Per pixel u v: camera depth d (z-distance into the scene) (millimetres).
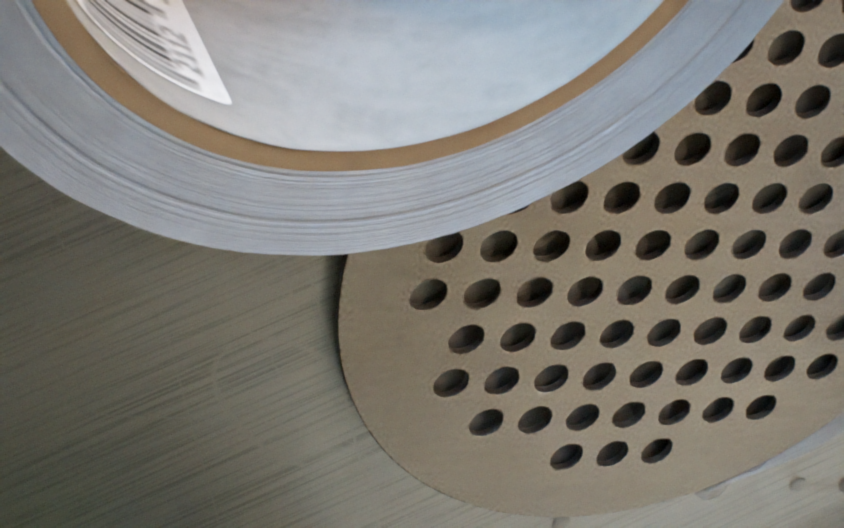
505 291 285
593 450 319
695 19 206
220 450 289
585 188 279
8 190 243
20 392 266
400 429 297
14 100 182
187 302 267
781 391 327
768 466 344
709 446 330
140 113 188
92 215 250
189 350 273
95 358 267
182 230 199
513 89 208
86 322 262
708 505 346
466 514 322
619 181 279
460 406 299
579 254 286
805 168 292
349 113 207
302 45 217
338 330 278
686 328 307
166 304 266
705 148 282
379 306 278
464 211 213
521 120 207
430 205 210
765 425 332
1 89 180
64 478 281
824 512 362
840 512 364
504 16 217
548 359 299
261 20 220
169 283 263
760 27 210
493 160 209
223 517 299
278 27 220
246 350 277
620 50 205
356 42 219
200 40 209
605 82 208
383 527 316
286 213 203
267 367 281
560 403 307
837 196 299
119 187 193
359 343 281
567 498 325
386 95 210
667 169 281
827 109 285
